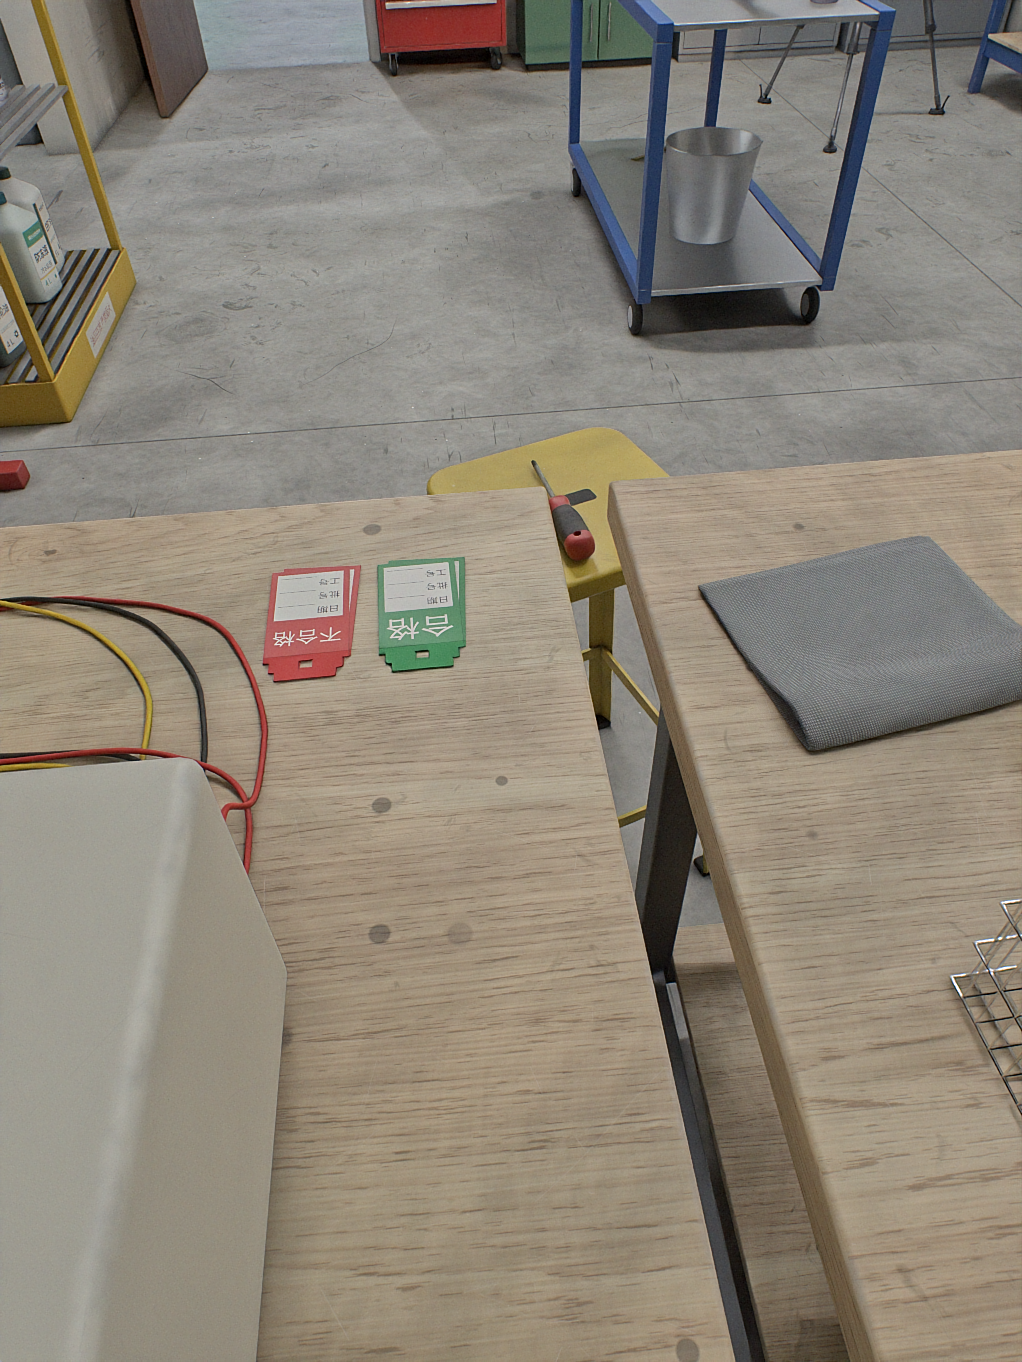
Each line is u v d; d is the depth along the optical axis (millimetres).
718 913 1416
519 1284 349
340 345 2810
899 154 3916
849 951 441
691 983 1079
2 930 271
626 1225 362
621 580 997
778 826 492
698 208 2776
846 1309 357
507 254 3274
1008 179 3661
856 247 3225
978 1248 353
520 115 4496
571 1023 420
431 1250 358
